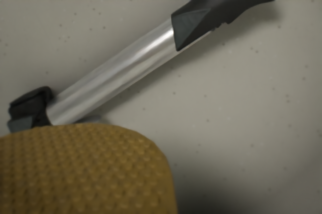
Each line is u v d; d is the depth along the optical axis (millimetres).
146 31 223
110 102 231
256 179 223
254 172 223
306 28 209
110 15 225
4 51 238
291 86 214
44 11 231
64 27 230
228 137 223
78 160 101
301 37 210
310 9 208
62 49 232
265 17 212
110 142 111
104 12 225
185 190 230
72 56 231
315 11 208
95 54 229
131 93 228
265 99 217
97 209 77
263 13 212
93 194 83
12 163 104
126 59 199
